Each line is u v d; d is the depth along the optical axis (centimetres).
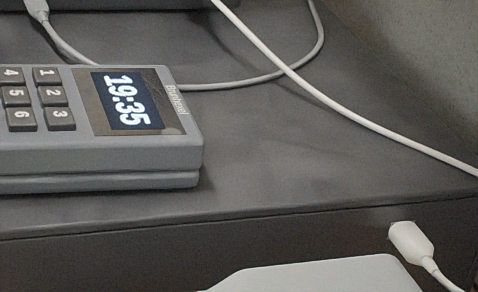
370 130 59.3
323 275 47.4
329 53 67.1
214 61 63.6
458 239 57.2
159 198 50.3
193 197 50.8
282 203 51.5
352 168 55.4
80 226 47.7
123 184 49.5
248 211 50.8
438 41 70.0
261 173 53.6
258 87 61.6
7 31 62.7
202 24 67.9
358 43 69.1
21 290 48.4
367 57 67.5
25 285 48.3
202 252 51.1
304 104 60.7
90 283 49.6
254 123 57.9
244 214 50.8
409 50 73.3
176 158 49.6
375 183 54.5
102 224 48.0
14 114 48.2
